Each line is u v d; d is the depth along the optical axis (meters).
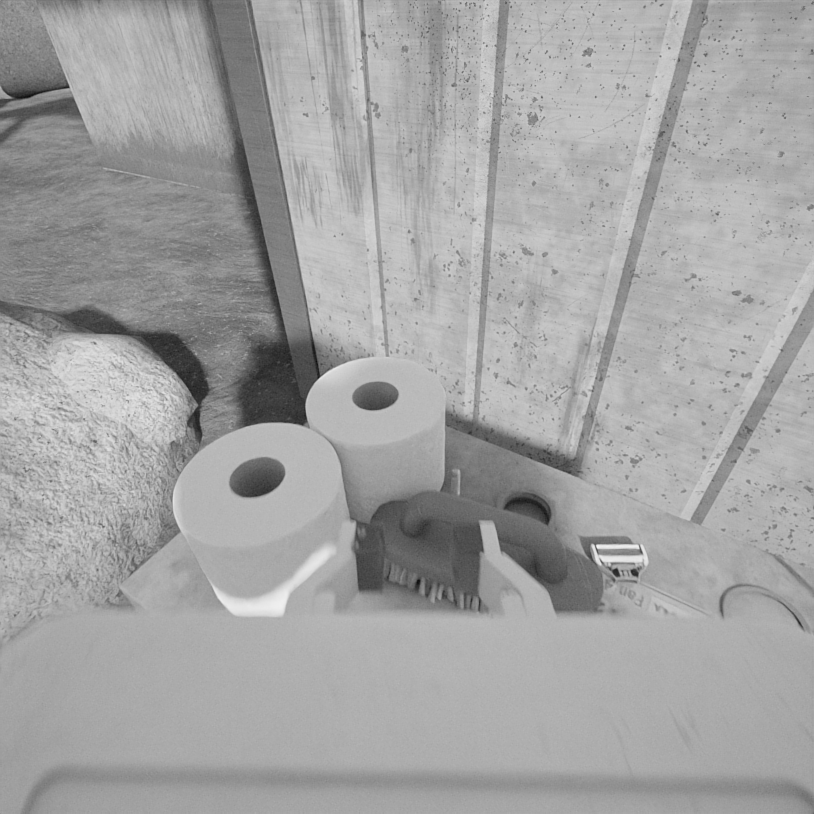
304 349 1.291
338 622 0.125
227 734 0.101
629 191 0.681
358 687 0.109
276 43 0.846
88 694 0.109
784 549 0.862
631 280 0.747
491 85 0.707
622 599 0.388
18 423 1.172
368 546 0.162
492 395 1.030
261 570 0.338
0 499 1.076
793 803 0.091
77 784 0.096
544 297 0.840
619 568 0.402
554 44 0.633
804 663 0.113
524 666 0.113
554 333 0.868
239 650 0.118
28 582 1.091
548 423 0.990
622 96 0.625
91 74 3.728
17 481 1.119
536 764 0.096
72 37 3.614
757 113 0.566
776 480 0.799
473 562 0.160
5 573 1.067
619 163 0.668
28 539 1.100
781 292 0.651
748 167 0.597
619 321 0.793
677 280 0.711
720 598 0.385
